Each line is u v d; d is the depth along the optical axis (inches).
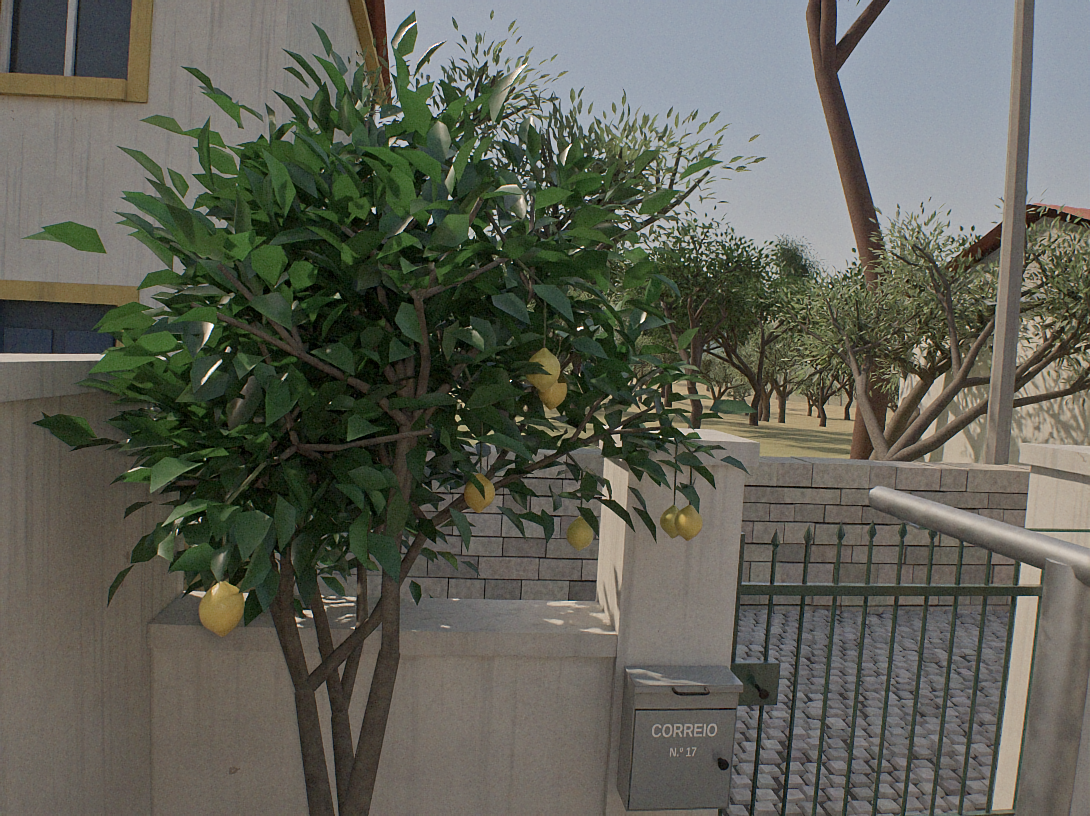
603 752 79.10
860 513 244.09
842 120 631.76
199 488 50.03
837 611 244.50
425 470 73.63
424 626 76.65
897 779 142.21
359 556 42.19
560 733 78.46
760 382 1176.80
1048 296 322.69
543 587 233.61
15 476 48.34
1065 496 88.34
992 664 202.10
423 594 230.07
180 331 44.09
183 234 44.19
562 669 78.06
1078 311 297.77
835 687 183.61
